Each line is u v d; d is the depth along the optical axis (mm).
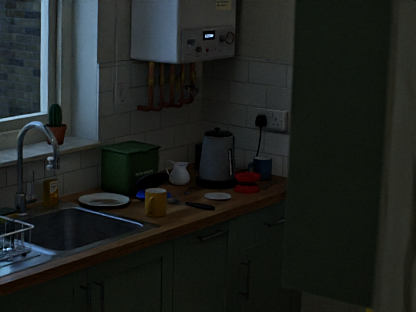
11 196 3701
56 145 3457
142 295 3494
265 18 4308
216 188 4109
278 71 4299
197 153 4429
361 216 1352
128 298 3433
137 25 4078
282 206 4153
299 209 1411
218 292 3878
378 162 1324
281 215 4157
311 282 1416
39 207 3737
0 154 3744
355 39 1317
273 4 4273
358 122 1333
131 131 4208
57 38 4011
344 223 1369
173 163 4172
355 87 1328
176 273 3624
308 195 1398
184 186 4142
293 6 4214
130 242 3355
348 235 1368
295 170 1405
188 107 4502
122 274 3388
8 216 3531
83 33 4006
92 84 4017
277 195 4069
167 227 3544
